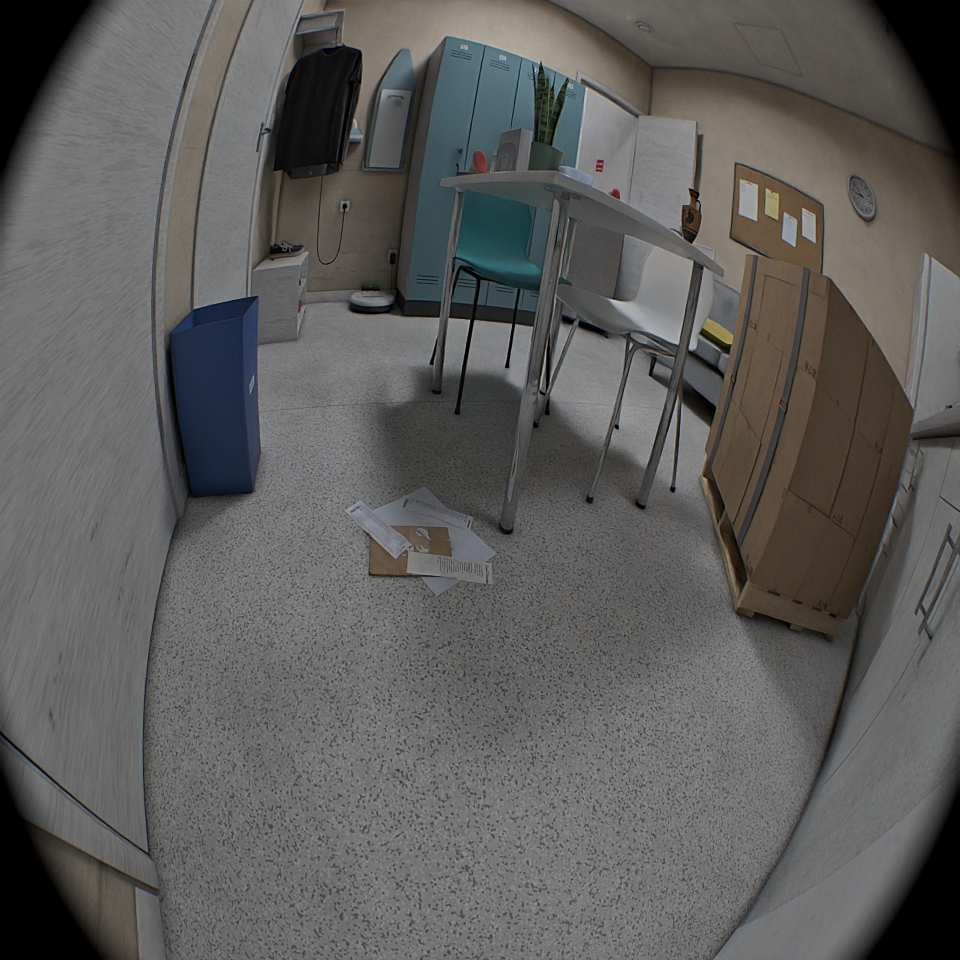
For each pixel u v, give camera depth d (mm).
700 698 703
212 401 783
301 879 317
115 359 361
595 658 786
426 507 1074
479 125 2040
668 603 941
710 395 2079
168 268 575
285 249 1962
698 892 320
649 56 2183
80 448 235
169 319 648
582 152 3920
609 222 1057
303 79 1227
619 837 467
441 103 1877
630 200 3129
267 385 1461
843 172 737
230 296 1285
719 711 669
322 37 1290
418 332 2280
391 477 1148
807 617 829
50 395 118
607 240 2935
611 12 1676
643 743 623
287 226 2224
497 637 796
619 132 3225
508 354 2008
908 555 292
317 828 406
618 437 1681
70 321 151
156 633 507
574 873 418
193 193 612
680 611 922
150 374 565
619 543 1109
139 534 502
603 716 674
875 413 490
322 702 591
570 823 497
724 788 504
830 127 644
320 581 801
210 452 836
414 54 1910
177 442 785
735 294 2119
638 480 1422
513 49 2108
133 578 443
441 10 1723
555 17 1967
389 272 2738
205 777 360
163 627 530
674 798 515
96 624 239
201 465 835
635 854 434
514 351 2316
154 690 408
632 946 269
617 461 1503
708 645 831
